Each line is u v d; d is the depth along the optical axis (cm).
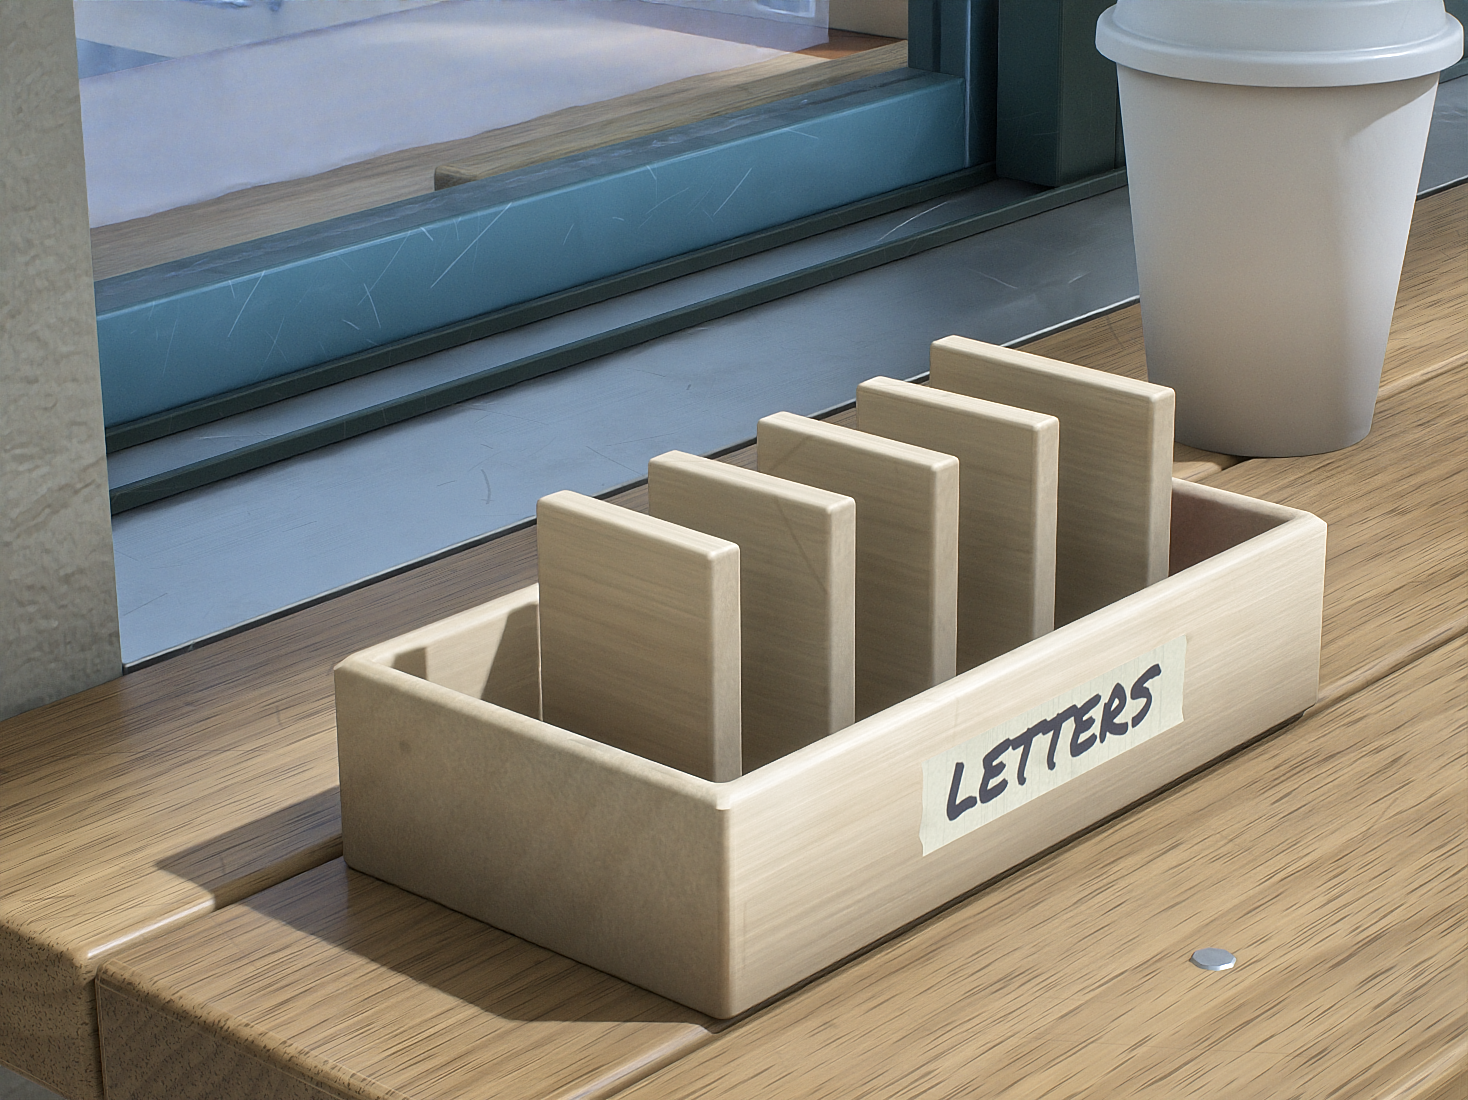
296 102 139.1
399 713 67.9
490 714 66.3
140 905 68.8
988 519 73.6
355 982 65.7
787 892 64.4
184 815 72.8
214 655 81.2
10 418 76.6
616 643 67.6
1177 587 72.5
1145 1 90.9
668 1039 63.6
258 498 91.5
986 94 122.4
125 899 69.1
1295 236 91.0
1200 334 93.1
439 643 70.2
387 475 93.2
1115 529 75.5
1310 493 91.3
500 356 103.2
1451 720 77.0
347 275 101.3
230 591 85.1
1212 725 74.6
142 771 75.0
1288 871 69.9
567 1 159.0
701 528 69.9
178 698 78.8
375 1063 62.7
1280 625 75.8
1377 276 92.6
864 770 65.4
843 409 98.9
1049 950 66.7
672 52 147.4
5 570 77.4
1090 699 70.6
